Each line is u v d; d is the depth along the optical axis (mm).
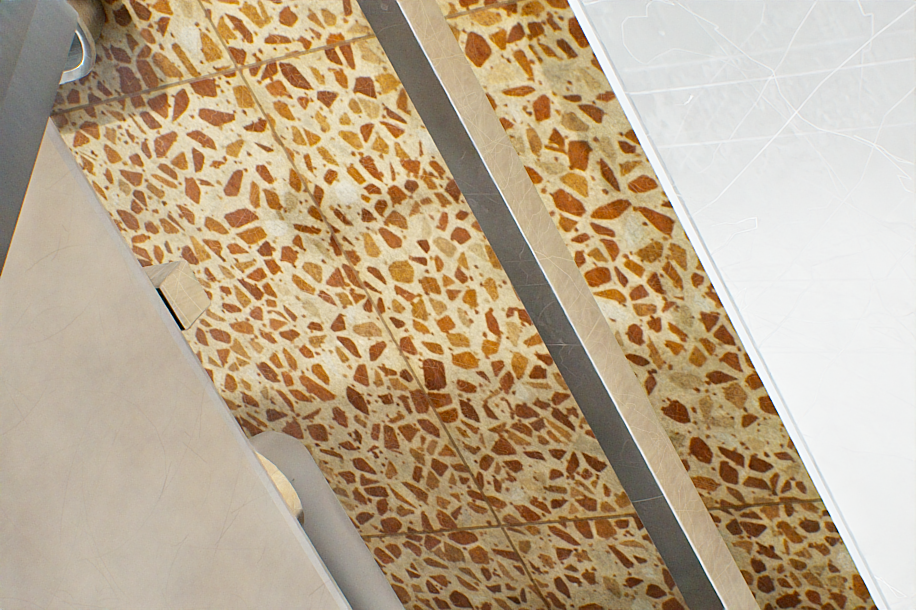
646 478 1657
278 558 1431
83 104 1881
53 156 1340
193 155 1857
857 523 502
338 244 1840
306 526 1579
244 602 1408
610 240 1711
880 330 470
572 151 1680
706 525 1689
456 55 1549
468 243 1776
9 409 1300
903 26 428
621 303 1741
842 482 497
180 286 1402
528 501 1908
